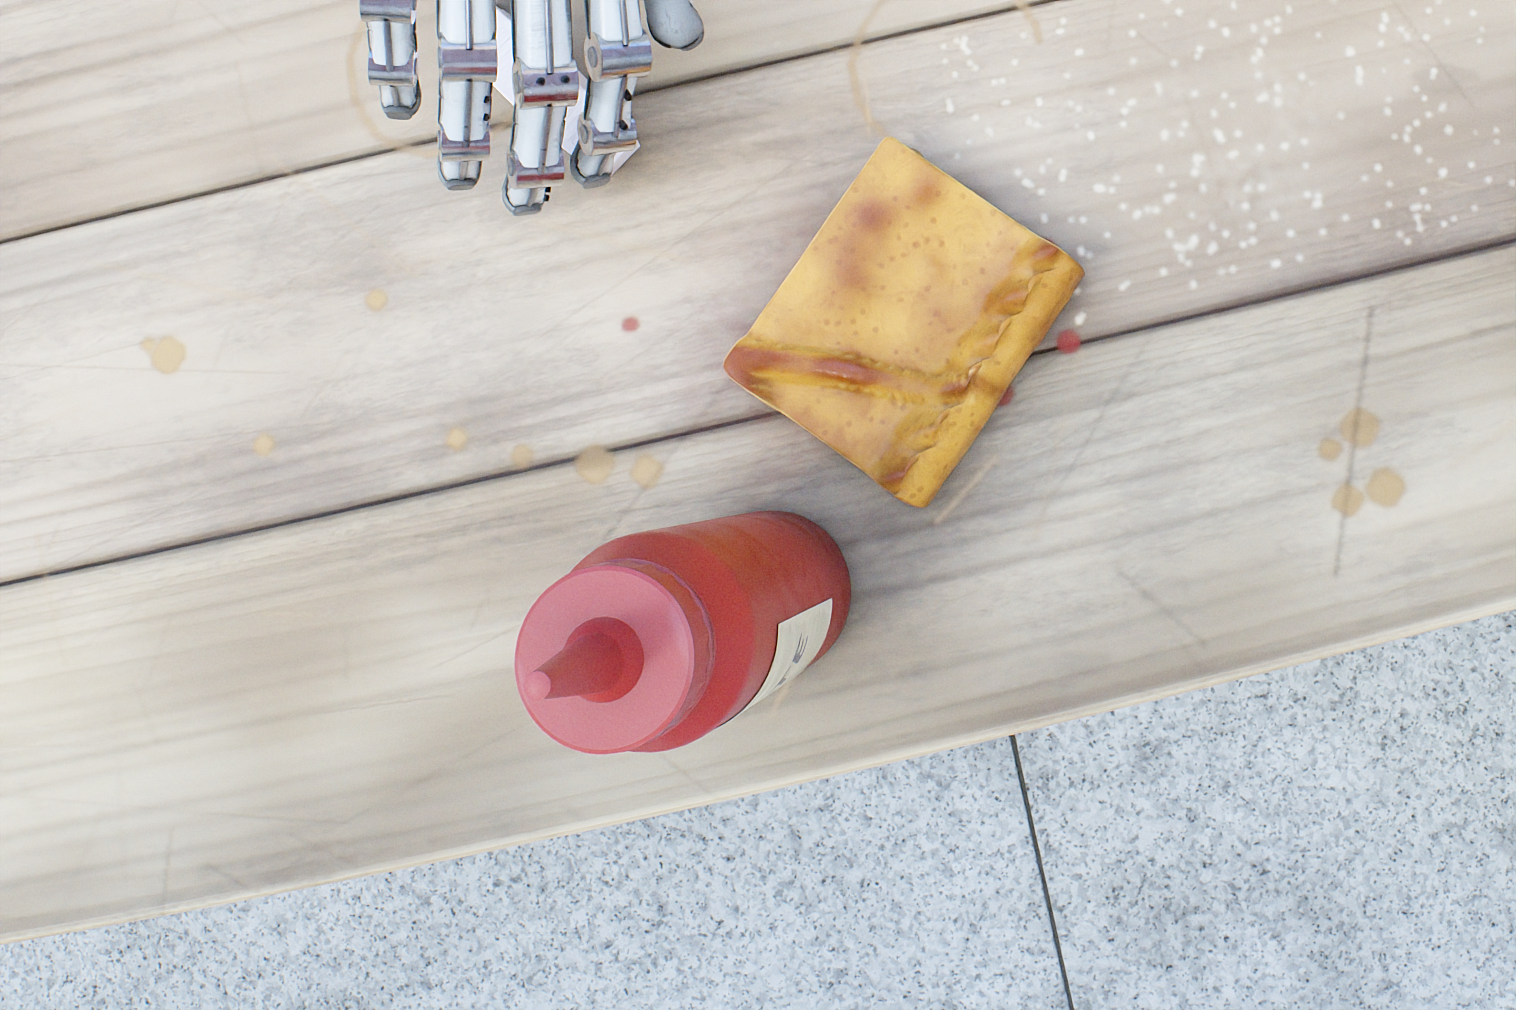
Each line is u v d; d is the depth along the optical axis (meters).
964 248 0.545
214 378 0.550
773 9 0.584
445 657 0.532
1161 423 0.555
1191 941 1.325
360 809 0.520
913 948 1.319
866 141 0.574
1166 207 0.571
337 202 0.565
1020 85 0.580
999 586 0.542
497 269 0.561
